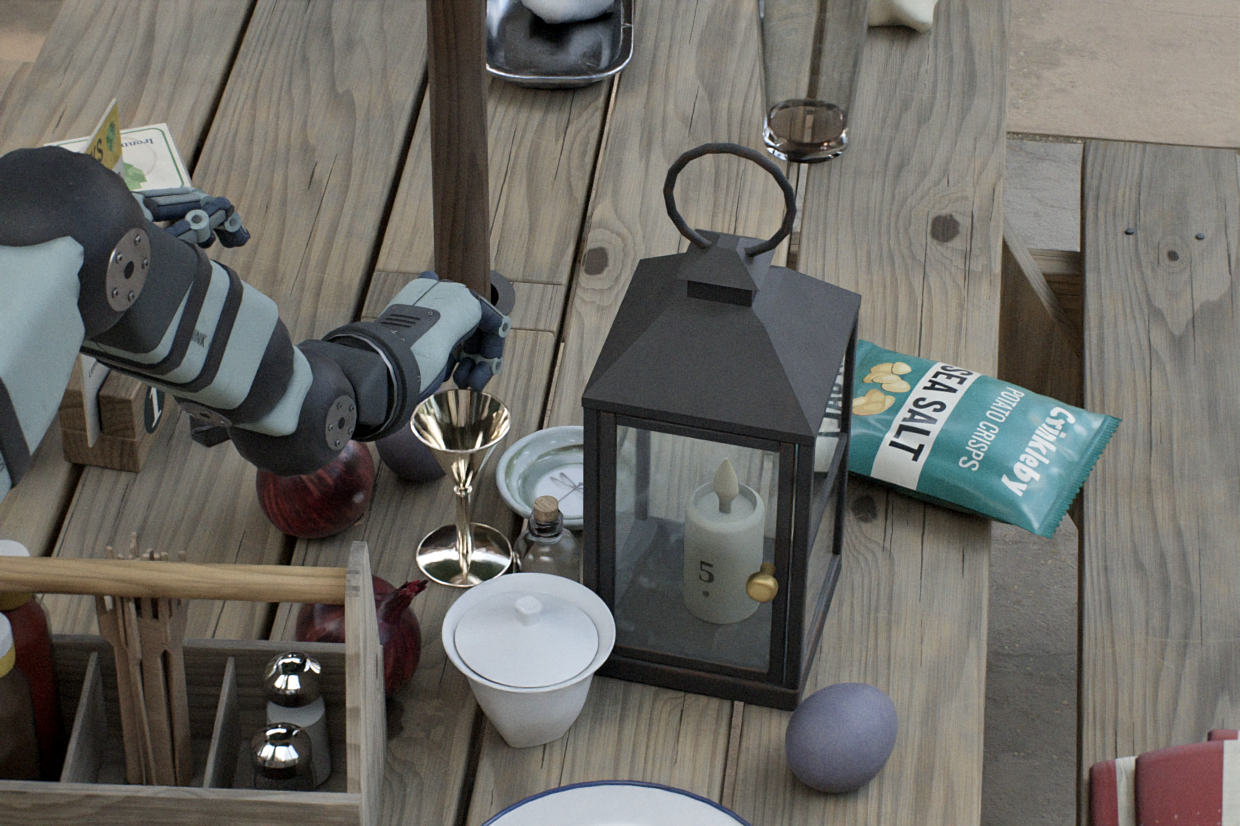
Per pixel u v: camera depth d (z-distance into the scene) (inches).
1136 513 100.30
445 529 81.33
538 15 98.55
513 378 86.20
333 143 94.54
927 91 96.90
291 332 87.65
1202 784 88.44
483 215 86.56
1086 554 98.82
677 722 76.34
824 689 74.21
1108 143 115.74
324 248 90.59
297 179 93.13
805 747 73.23
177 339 61.87
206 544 81.01
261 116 95.58
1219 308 108.35
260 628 78.89
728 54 98.37
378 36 98.95
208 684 74.26
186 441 84.08
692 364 71.93
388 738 75.83
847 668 77.78
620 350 72.54
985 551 81.08
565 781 74.83
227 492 82.54
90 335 58.66
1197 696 94.11
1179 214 112.45
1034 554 125.05
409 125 96.10
